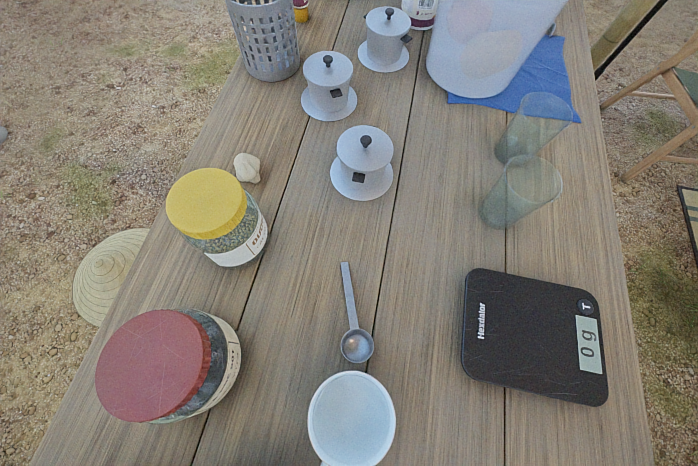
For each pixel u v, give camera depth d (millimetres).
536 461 329
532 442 336
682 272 1337
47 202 1375
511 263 417
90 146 1501
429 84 545
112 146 1505
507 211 449
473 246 425
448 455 329
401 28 506
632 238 1394
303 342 369
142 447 323
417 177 467
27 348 1138
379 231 430
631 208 1457
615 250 430
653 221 1433
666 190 1503
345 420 333
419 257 416
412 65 563
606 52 1456
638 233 1405
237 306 383
